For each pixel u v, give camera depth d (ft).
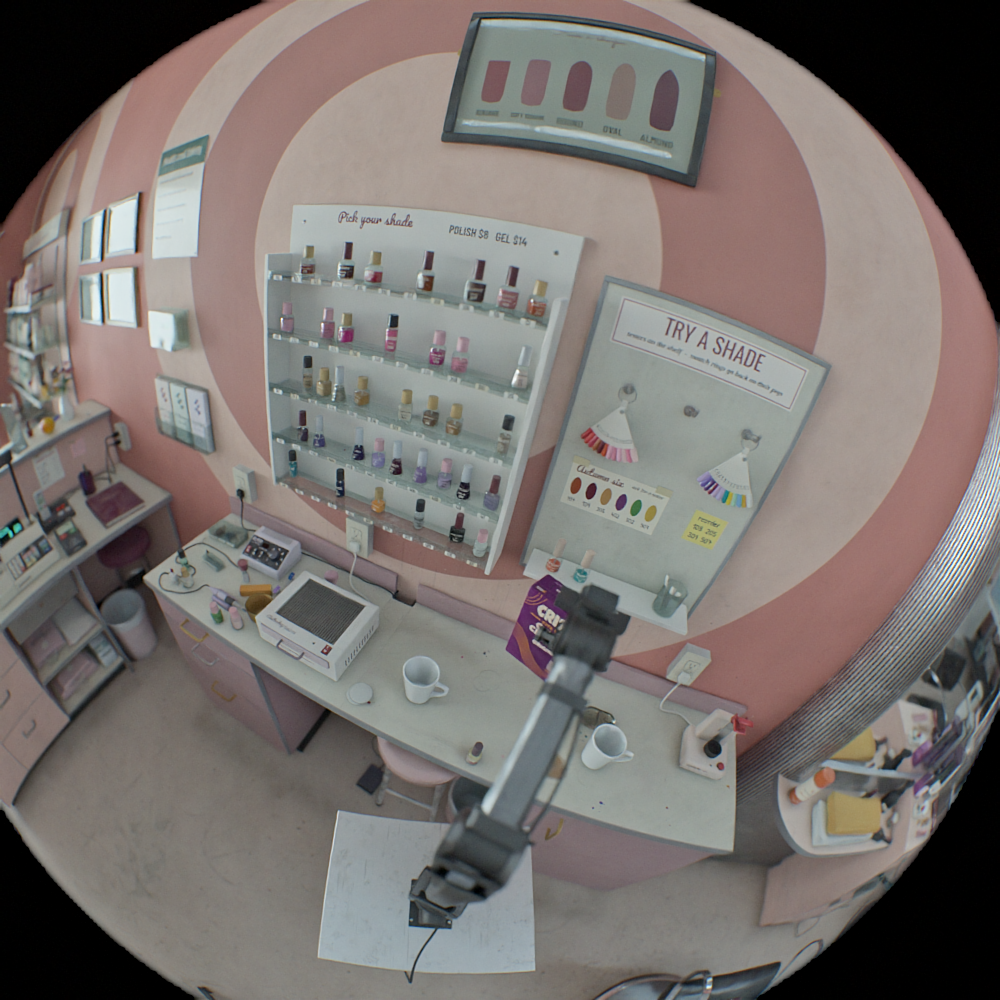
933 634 1.799
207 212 2.695
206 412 3.857
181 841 3.453
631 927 3.529
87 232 3.246
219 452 4.163
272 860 3.695
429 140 1.980
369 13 1.378
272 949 2.698
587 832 2.796
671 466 2.500
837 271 1.546
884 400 1.747
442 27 1.438
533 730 1.428
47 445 3.853
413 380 2.851
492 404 2.737
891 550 2.114
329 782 4.741
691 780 2.837
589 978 2.906
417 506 3.207
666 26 1.000
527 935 1.767
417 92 1.799
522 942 1.724
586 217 1.977
